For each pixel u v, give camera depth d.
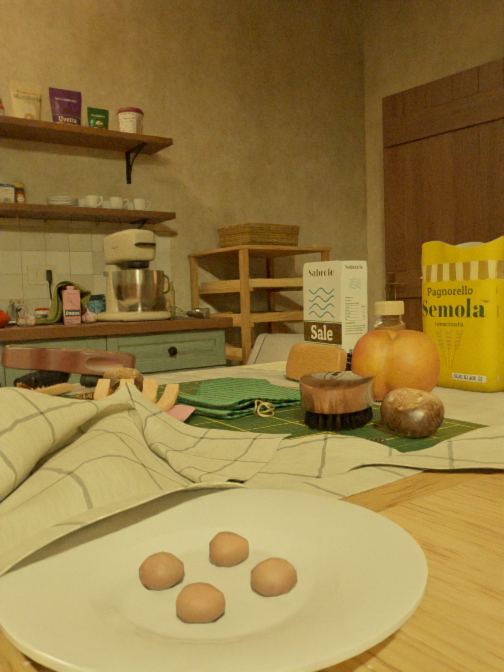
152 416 0.461
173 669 0.124
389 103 3.217
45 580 0.170
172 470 0.387
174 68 2.884
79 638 0.140
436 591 0.184
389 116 3.222
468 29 2.995
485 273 0.667
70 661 0.126
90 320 2.241
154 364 2.310
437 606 0.175
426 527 0.234
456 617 0.169
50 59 2.558
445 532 0.228
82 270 2.645
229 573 0.187
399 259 3.228
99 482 0.280
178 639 0.150
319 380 0.518
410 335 0.624
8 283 2.474
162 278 2.328
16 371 2.025
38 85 2.482
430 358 0.609
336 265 0.891
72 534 0.200
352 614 0.147
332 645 0.130
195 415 0.589
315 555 0.192
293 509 0.220
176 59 2.889
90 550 0.193
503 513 0.246
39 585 0.167
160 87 2.846
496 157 2.791
